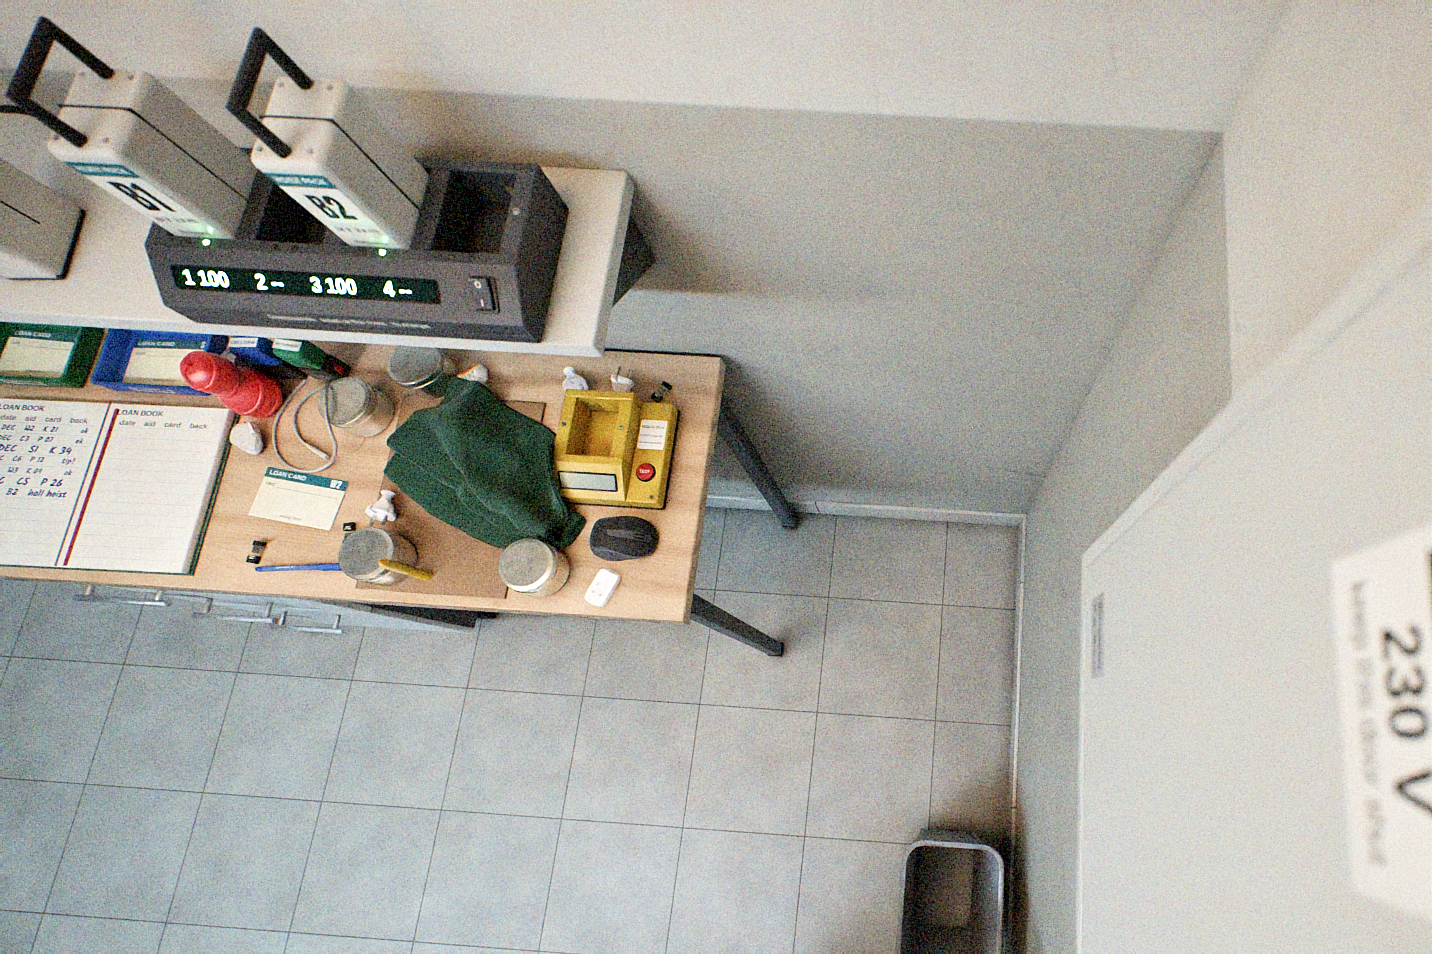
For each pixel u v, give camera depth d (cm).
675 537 95.9
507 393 100.9
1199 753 30.7
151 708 168.4
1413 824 17.2
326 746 166.2
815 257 80.1
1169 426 68.8
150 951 156.3
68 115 52.5
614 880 159.2
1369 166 38.4
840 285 85.0
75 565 94.0
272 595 94.9
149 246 60.5
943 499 163.1
